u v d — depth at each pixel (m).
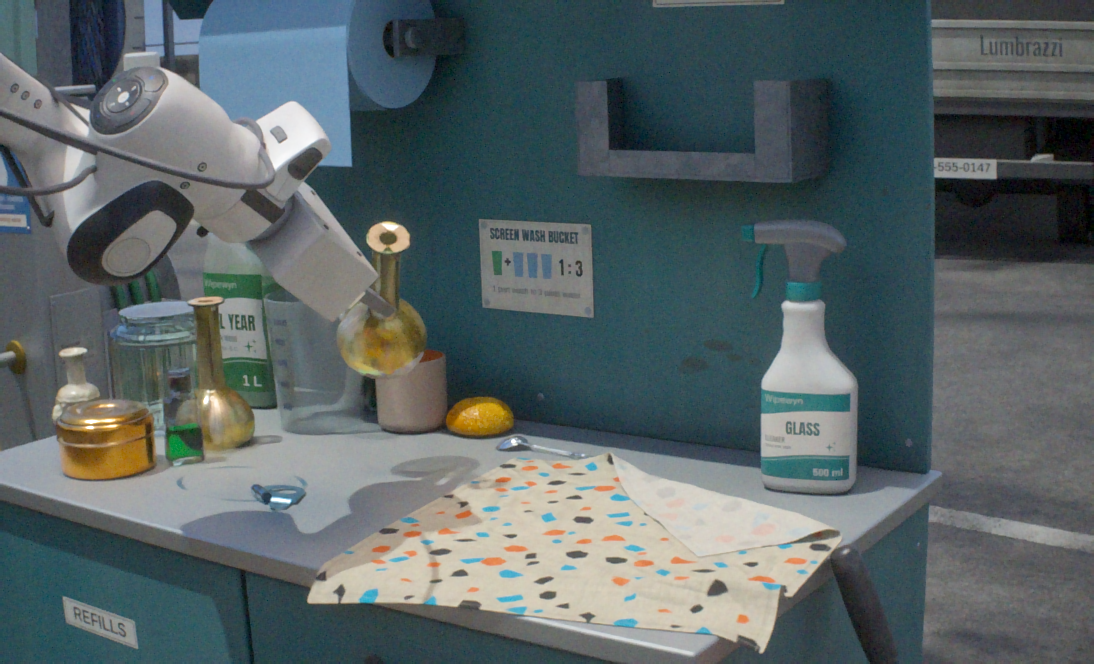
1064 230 9.193
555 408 1.700
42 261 2.151
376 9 1.592
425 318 1.787
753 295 1.412
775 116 1.387
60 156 1.225
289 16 1.612
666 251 1.581
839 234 1.373
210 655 1.392
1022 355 6.191
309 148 1.265
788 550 1.252
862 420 1.481
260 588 1.331
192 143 1.181
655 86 1.554
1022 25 8.293
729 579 1.140
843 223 1.458
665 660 1.072
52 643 1.555
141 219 1.184
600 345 1.650
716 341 1.564
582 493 1.438
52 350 2.179
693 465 1.524
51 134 1.108
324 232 1.283
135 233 1.190
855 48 1.417
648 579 1.163
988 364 6.057
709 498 1.370
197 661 1.406
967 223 10.394
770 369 1.411
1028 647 3.244
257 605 1.338
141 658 1.460
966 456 4.776
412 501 1.441
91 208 1.179
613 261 1.621
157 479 1.536
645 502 1.399
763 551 1.250
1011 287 7.810
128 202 1.178
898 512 1.363
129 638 1.465
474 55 1.681
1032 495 4.330
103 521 1.434
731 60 1.497
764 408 1.413
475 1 1.667
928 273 1.414
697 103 1.529
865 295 1.457
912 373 1.441
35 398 2.205
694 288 1.569
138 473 1.553
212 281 1.817
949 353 6.294
